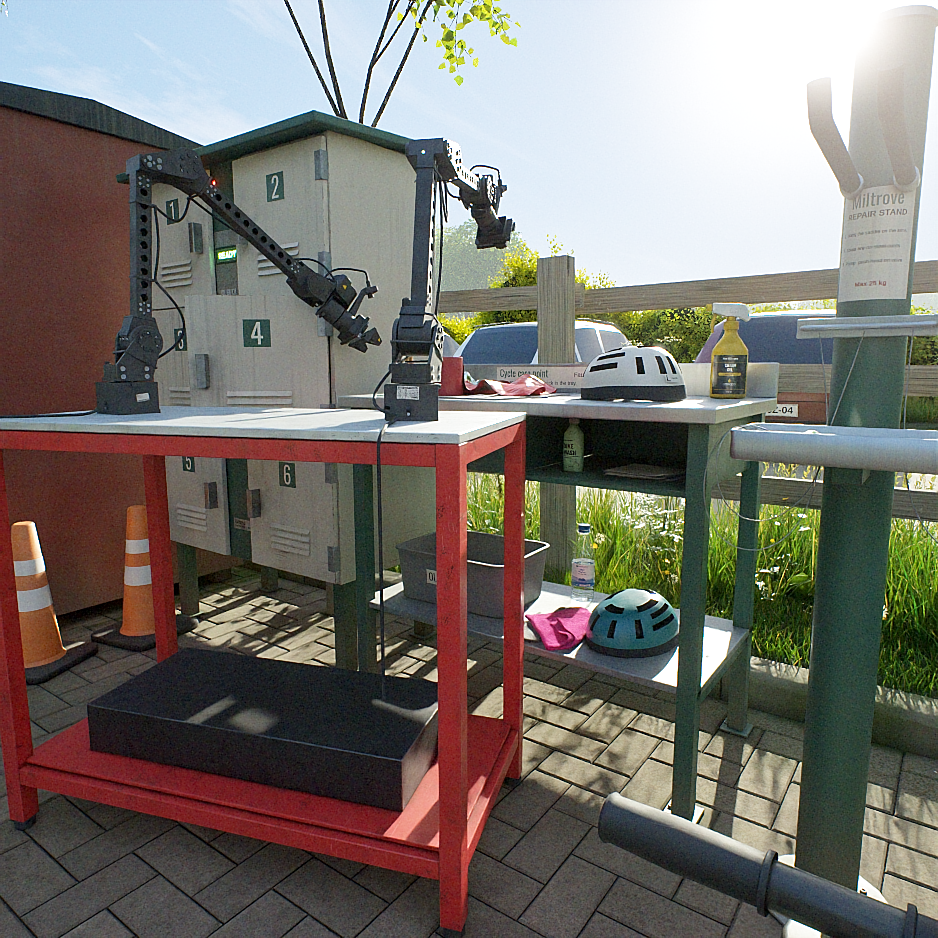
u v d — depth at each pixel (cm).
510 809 145.0
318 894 121.7
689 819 140.5
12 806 138.2
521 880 124.9
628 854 131.5
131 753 138.0
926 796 148.9
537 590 191.8
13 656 134.4
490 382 171.4
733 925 114.8
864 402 102.6
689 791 139.6
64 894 121.9
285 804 123.4
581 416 140.6
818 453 93.3
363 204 194.2
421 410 121.5
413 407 121.3
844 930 36.6
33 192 224.3
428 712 136.1
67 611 244.3
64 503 240.3
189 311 185.7
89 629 246.2
